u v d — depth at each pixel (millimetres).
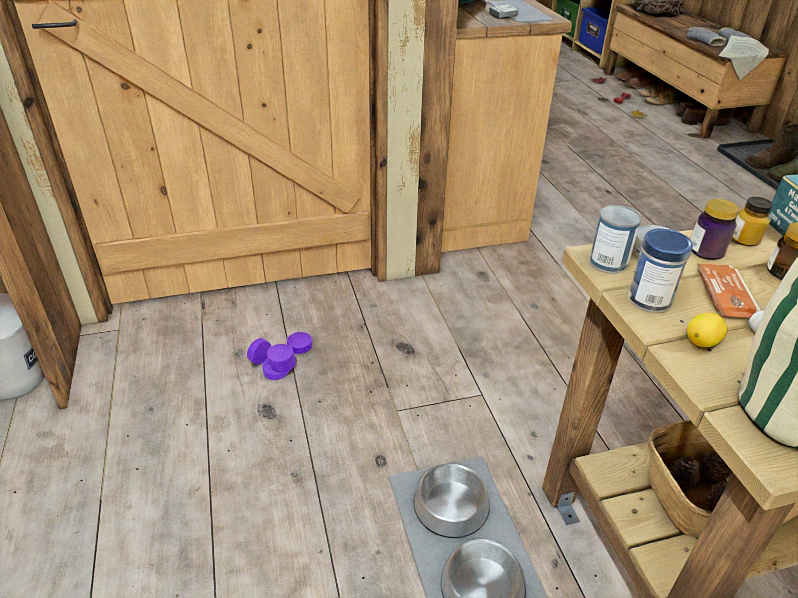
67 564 1589
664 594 1319
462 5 2389
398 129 2170
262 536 1658
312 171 2249
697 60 3630
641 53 4100
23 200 1875
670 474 1393
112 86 1931
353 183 2340
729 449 934
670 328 1131
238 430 1933
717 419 966
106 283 2319
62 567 1583
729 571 1089
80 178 2070
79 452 1858
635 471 1561
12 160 1832
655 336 1113
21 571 1572
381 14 1927
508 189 2607
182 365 2148
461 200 2579
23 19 1768
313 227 2383
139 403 2011
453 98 2306
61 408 1984
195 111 2021
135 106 1982
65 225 2062
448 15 1984
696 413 995
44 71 1858
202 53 1942
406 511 1721
